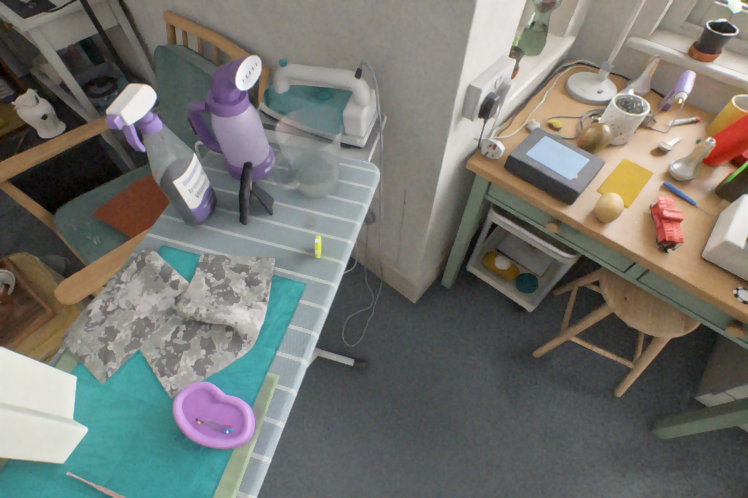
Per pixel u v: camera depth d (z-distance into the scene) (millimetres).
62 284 986
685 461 1301
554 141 1006
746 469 1289
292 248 695
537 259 1551
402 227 1301
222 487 494
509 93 875
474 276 1602
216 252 690
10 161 1232
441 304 1614
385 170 1147
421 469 1287
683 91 1010
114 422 535
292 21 986
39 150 1267
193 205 676
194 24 1235
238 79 591
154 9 1463
